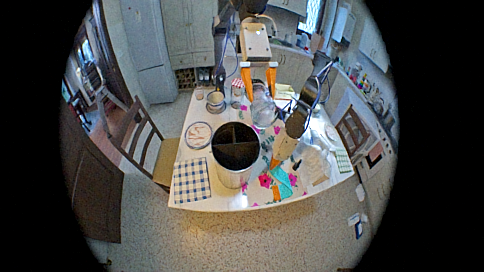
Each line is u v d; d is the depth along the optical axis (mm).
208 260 726
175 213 967
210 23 1311
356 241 483
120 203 859
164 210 966
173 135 1551
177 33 1348
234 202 414
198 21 1274
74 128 356
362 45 809
